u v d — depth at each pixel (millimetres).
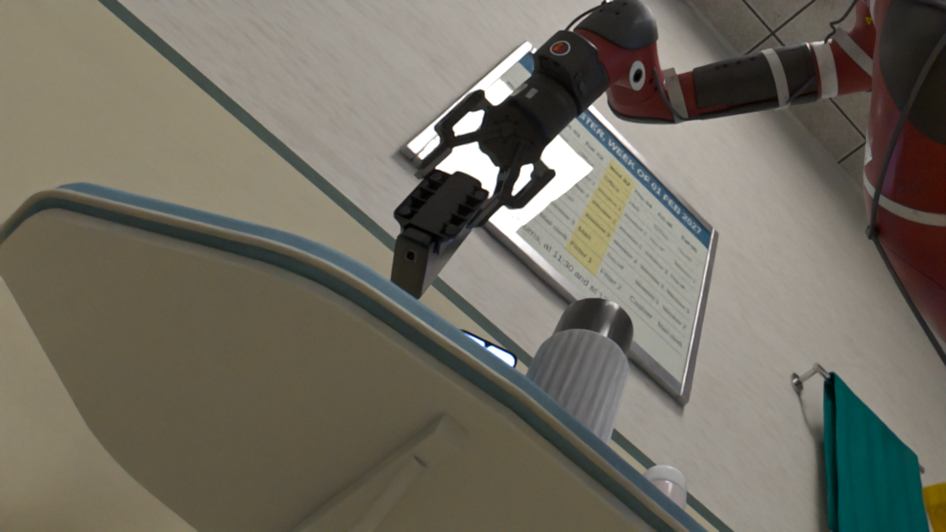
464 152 1088
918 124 557
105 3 789
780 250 1816
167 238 459
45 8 734
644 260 1290
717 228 1616
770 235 1825
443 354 493
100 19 773
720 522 1043
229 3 923
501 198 721
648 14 892
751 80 962
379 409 494
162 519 560
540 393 522
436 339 489
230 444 504
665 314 1238
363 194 903
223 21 898
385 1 1179
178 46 827
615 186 1367
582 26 843
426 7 1260
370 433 501
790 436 1327
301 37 985
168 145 746
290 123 883
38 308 468
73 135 680
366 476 504
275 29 957
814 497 1267
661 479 673
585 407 660
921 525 1357
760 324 1499
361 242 857
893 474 1407
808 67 971
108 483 548
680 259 1389
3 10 700
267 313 469
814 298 1798
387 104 1035
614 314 786
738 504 1098
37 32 713
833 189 2503
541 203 1158
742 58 989
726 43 2532
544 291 1051
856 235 2385
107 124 711
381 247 875
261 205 786
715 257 1525
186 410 495
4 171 619
